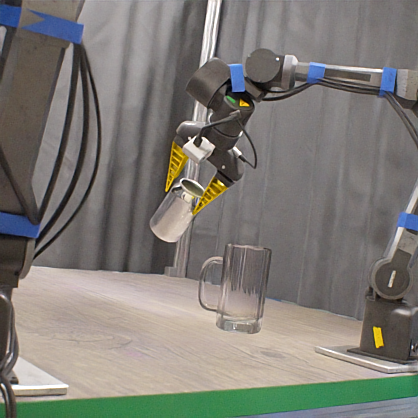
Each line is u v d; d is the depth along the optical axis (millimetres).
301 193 1823
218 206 2077
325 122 1758
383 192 1595
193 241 2104
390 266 1056
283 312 1572
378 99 1655
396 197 1582
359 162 1671
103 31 1932
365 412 979
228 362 941
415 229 1066
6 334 650
